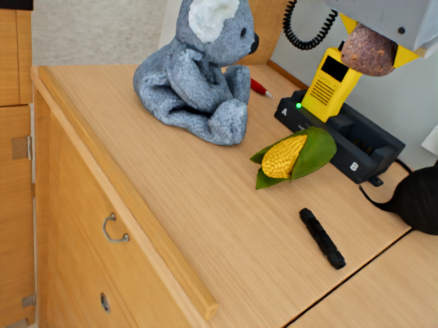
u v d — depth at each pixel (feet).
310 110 1.895
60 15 3.161
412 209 1.436
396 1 0.909
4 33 1.497
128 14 3.544
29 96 1.742
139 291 1.384
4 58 1.560
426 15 0.869
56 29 3.218
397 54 1.107
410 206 1.441
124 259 1.435
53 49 3.318
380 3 0.954
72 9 3.190
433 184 1.392
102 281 1.704
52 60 3.379
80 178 1.642
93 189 1.541
